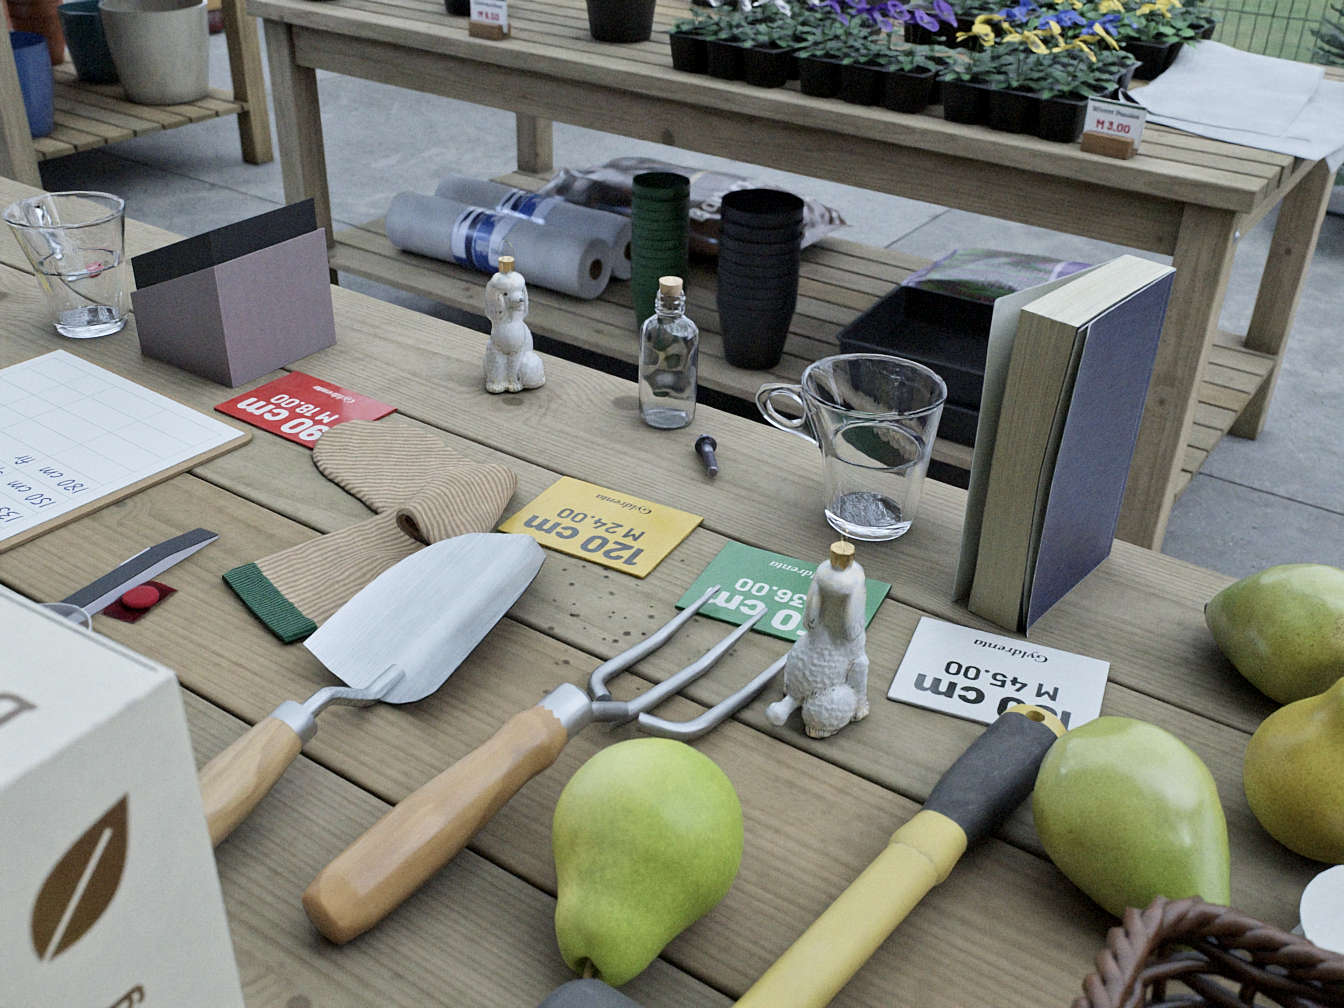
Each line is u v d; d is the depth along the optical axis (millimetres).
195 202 3814
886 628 718
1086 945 535
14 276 1112
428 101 4865
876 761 626
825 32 2090
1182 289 1900
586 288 2737
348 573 732
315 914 514
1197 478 2582
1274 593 644
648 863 490
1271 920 549
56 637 340
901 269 2979
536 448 881
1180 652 707
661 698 651
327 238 2971
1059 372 641
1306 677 634
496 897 547
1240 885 565
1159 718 660
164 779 337
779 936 534
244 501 811
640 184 2522
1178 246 1878
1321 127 2049
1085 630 722
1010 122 1970
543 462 865
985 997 512
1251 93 2179
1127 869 514
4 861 301
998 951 531
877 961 525
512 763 564
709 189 3024
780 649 699
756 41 2153
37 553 756
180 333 950
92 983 336
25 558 751
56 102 3978
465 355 1004
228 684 660
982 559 714
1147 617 734
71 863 318
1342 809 544
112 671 329
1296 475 2605
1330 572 644
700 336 2624
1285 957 412
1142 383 721
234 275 913
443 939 528
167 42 3882
